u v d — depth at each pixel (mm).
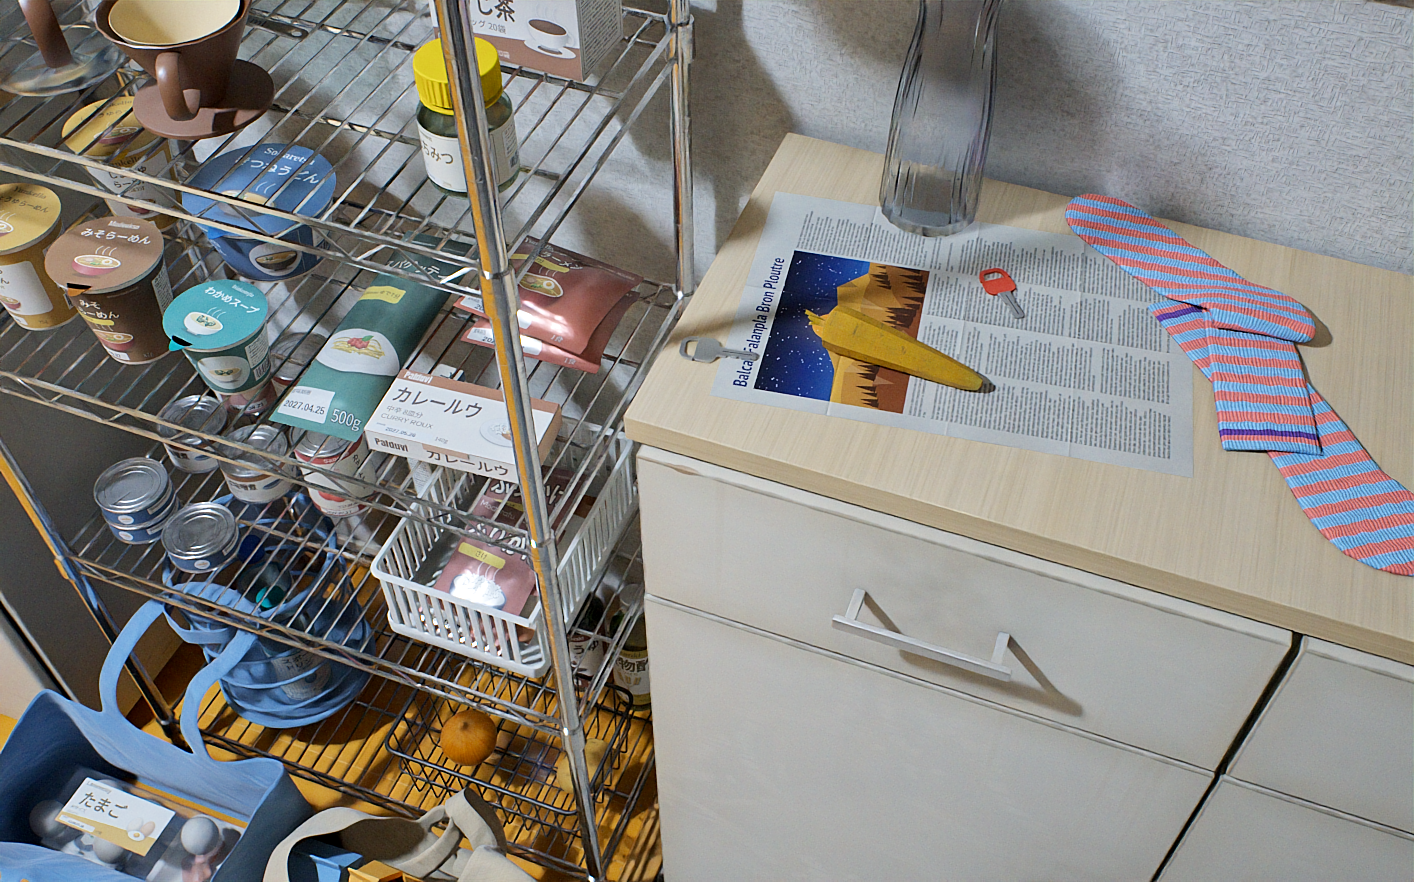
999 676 910
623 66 1162
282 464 1480
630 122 1020
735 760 1212
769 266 1021
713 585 1014
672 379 940
